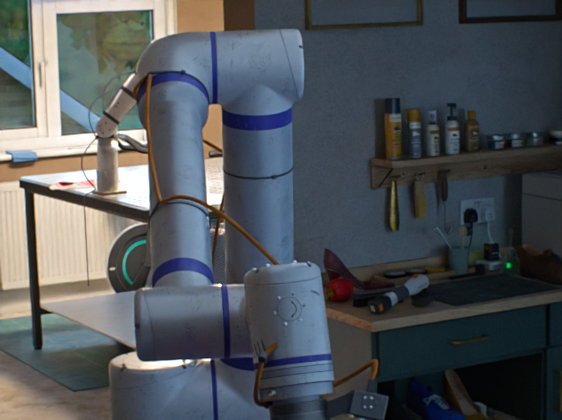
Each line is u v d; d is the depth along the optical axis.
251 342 1.927
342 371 4.581
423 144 5.080
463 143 5.160
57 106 8.775
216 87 2.429
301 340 1.888
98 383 6.914
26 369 7.234
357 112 4.941
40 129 8.759
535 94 5.288
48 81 8.731
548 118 5.328
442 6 5.057
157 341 2.000
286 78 2.432
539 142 5.204
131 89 6.659
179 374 2.611
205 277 2.073
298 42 2.438
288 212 2.540
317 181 4.896
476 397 5.076
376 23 4.914
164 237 2.121
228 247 2.564
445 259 5.132
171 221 2.139
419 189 5.041
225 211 2.551
